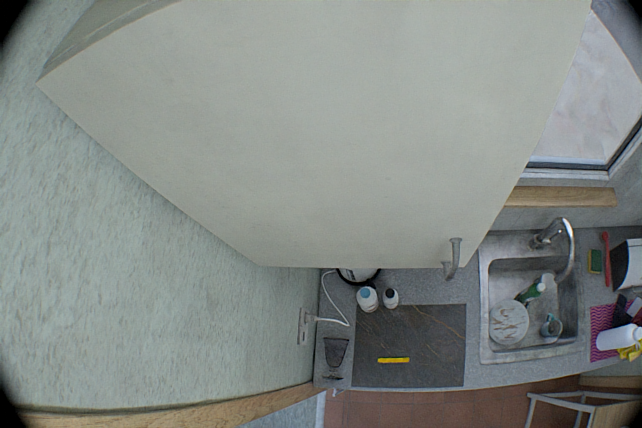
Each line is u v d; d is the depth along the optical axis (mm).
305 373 1100
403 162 306
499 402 1654
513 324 1212
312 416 1878
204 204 432
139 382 351
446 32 167
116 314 333
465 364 1062
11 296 186
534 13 136
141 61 195
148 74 209
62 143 257
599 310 981
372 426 1780
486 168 299
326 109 246
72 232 276
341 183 354
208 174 354
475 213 396
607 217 1021
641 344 655
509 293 1274
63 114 253
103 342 303
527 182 935
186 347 471
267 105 245
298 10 163
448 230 455
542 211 1040
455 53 181
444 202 375
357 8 160
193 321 499
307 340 1140
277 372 846
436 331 1134
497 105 217
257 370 724
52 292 240
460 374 1048
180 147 304
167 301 438
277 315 871
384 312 1205
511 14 142
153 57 193
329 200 395
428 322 1154
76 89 213
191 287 503
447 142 270
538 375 965
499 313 1246
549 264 1215
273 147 299
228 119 263
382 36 177
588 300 1015
